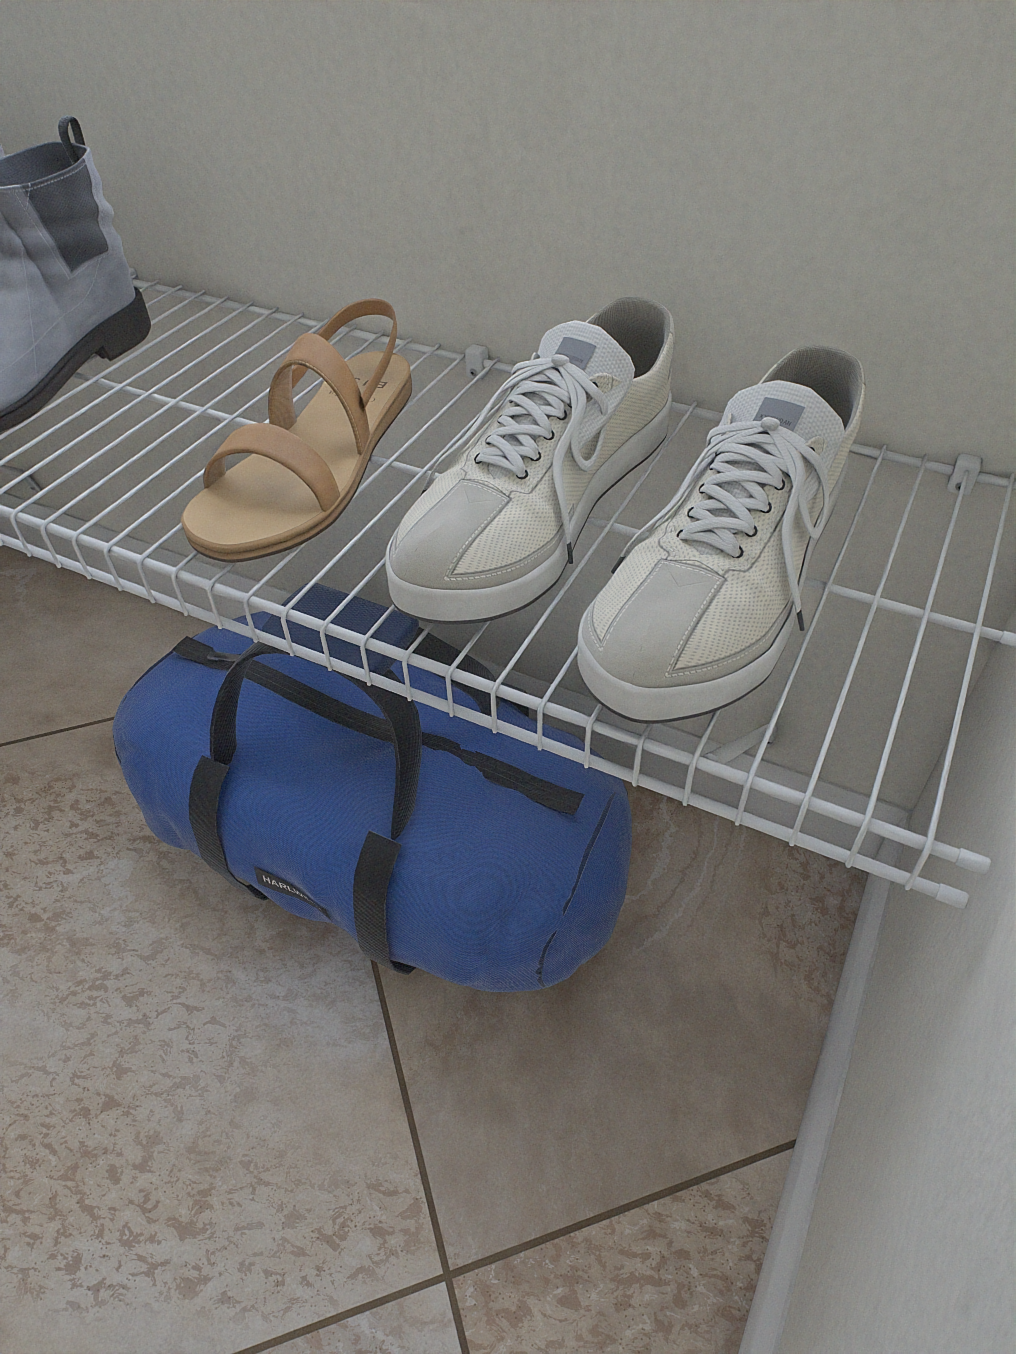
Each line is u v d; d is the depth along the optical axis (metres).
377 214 0.655
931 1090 0.388
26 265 0.615
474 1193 0.669
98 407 0.956
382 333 0.714
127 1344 0.611
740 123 0.512
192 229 0.742
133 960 0.802
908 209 0.501
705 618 0.410
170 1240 0.653
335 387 0.542
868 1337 0.352
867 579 0.665
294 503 0.537
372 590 0.944
